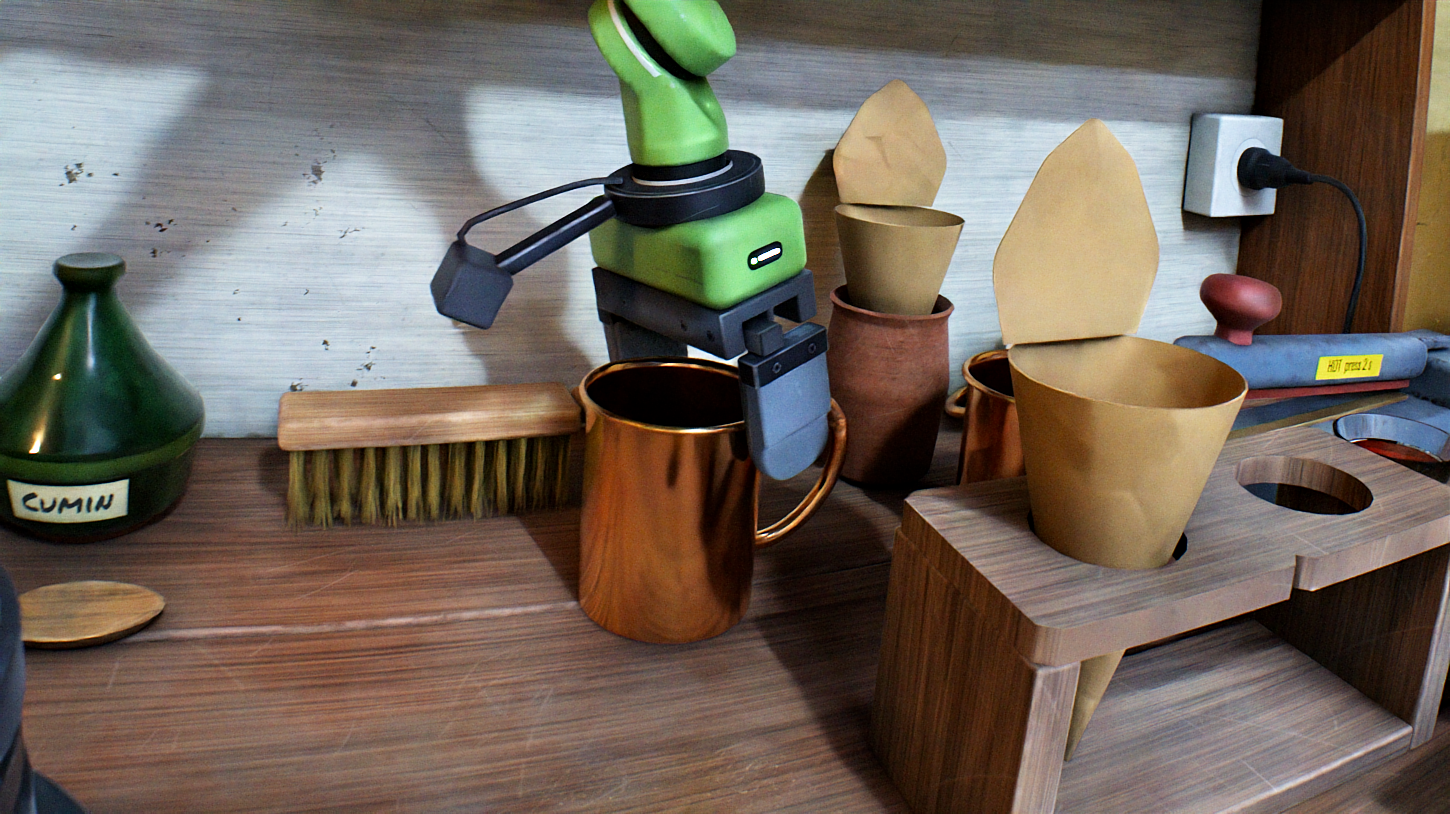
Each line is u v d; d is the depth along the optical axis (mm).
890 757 309
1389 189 703
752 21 635
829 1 657
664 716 333
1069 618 252
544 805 280
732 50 409
